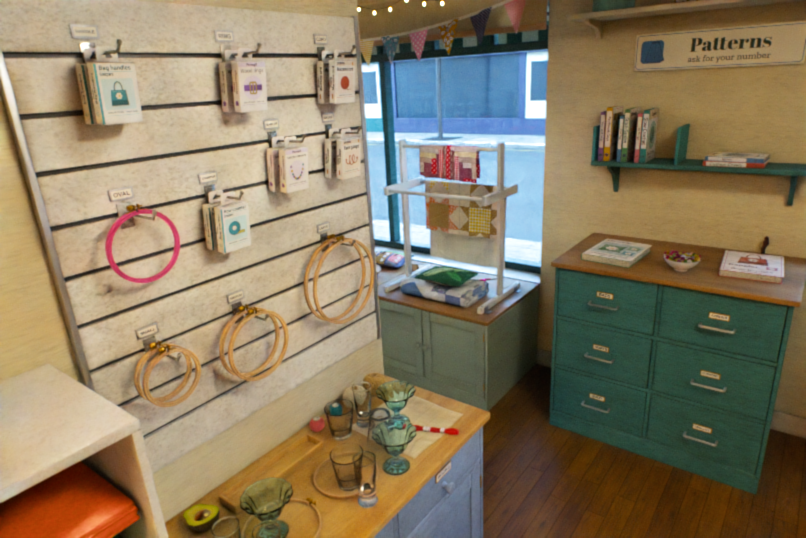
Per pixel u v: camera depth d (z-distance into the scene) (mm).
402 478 1420
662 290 2384
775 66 2387
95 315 1095
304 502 1346
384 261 3785
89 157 1038
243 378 1328
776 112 2432
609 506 2377
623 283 2478
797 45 2312
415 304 3171
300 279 1529
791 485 2443
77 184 1029
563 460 2672
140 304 1177
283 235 1454
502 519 2337
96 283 1086
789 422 2759
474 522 1760
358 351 1817
